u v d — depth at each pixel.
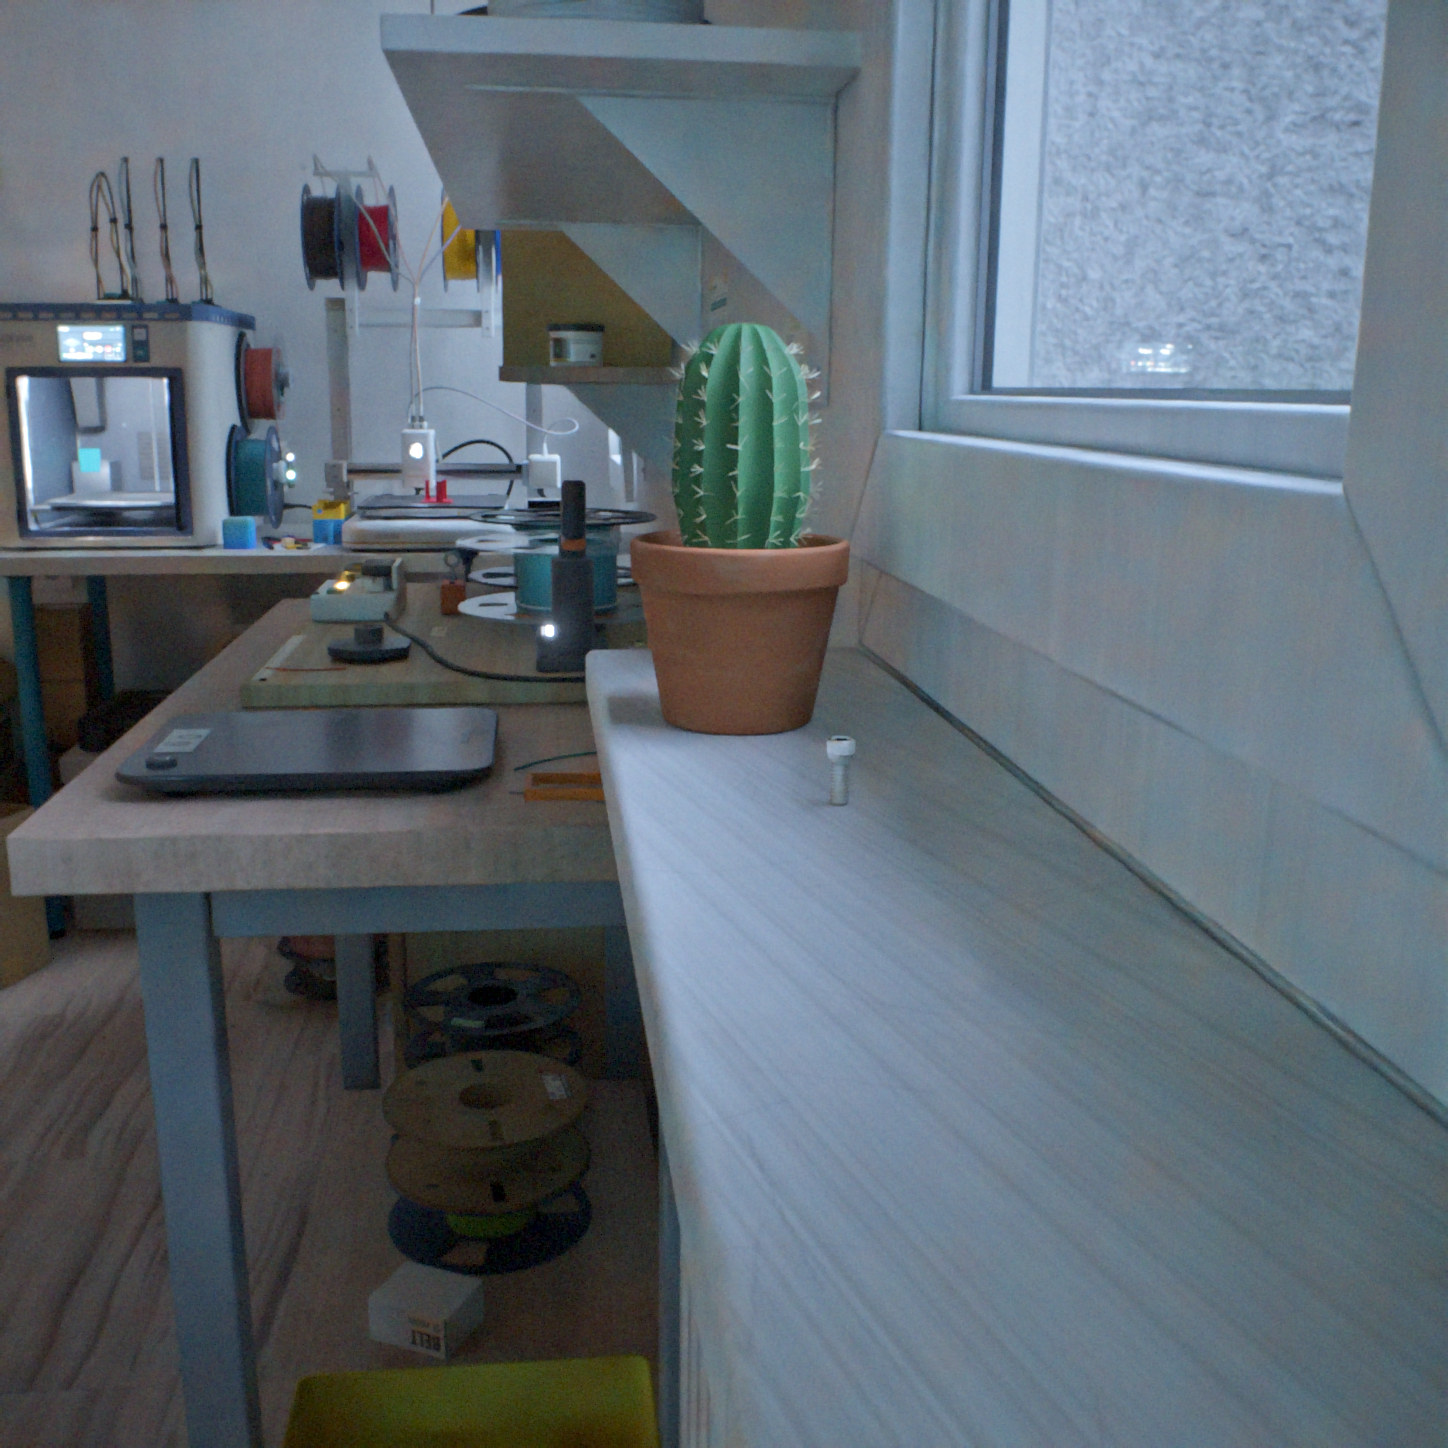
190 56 2.913
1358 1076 0.296
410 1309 1.206
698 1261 0.245
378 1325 1.222
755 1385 0.203
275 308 3.049
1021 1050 0.307
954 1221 0.243
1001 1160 0.263
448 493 3.185
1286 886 0.341
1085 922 0.382
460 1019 1.551
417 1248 1.358
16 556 2.520
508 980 1.657
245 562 2.572
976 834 0.458
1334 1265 0.231
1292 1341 0.212
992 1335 0.213
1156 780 0.413
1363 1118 0.279
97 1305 1.645
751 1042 0.310
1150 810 0.418
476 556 2.376
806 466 0.586
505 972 1.809
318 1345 1.219
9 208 2.936
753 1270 0.229
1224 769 0.372
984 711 0.573
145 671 3.191
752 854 0.435
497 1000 1.644
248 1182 1.914
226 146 2.962
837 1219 0.243
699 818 0.471
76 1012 2.423
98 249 2.977
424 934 1.784
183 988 0.847
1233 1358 0.208
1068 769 0.483
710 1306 0.228
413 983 1.797
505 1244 1.368
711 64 0.744
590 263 1.748
